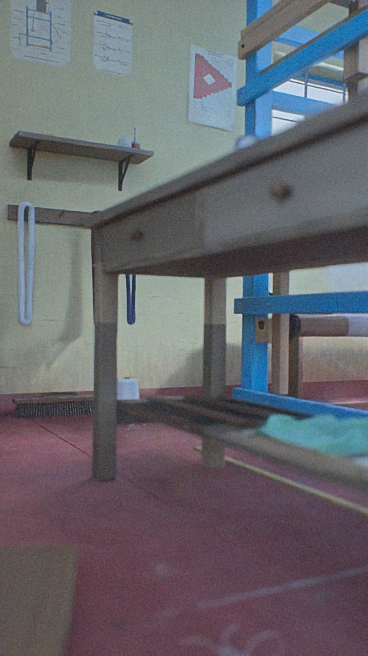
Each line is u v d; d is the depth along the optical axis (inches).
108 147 114.98
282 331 96.54
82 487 65.47
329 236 37.25
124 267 62.03
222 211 45.00
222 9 134.79
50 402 113.72
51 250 118.29
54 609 32.15
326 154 34.84
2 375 114.40
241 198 42.73
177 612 37.49
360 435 44.35
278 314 96.78
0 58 113.62
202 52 132.59
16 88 114.98
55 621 30.86
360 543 49.76
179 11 130.07
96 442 68.57
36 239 116.97
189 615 37.13
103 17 122.42
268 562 45.54
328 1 86.41
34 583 35.30
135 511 57.40
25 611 31.88
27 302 113.07
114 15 123.48
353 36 80.35
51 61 117.83
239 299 104.33
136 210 58.33
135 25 125.61
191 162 131.75
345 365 151.62
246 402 68.32
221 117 134.60
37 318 117.22
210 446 74.40
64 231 119.40
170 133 129.43
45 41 117.27
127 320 121.73
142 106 126.50
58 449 84.72
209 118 133.20
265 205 40.14
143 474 71.41
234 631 35.27
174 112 129.80
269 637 34.64
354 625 36.16
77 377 120.89
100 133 122.49
